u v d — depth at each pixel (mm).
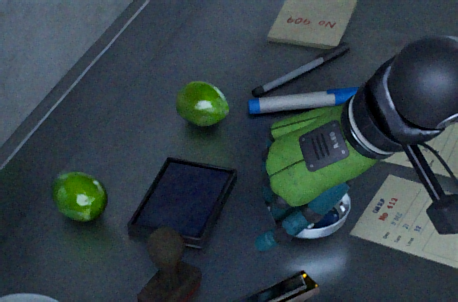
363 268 1107
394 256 1120
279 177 1018
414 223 1156
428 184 941
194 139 1261
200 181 1187
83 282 1087
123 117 1291
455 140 1262
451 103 911
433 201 936
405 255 1121
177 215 1146
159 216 1144
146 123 1283
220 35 1423
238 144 1255
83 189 1126
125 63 1310
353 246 1131
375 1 1490
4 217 1118
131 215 1163
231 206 1175
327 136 999
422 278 1097
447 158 1237
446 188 1200
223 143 1256
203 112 1248
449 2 1490
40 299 1039
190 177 1192
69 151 1223
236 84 1342
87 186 1129
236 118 1291
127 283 1087
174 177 1191
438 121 922
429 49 915
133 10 1315
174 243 1022
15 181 1125
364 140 970
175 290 1050
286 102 1291
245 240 1136
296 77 1354
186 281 1060
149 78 1350
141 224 1134
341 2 1474
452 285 1089
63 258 1112
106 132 1269
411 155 954
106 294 1075
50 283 1085
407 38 1422
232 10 1469
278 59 1383
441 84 905
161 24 1382
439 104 910
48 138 1172
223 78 1352
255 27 1438
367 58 1387
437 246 1130
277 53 1393
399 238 1138
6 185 1109
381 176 1215
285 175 1015
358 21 1451
